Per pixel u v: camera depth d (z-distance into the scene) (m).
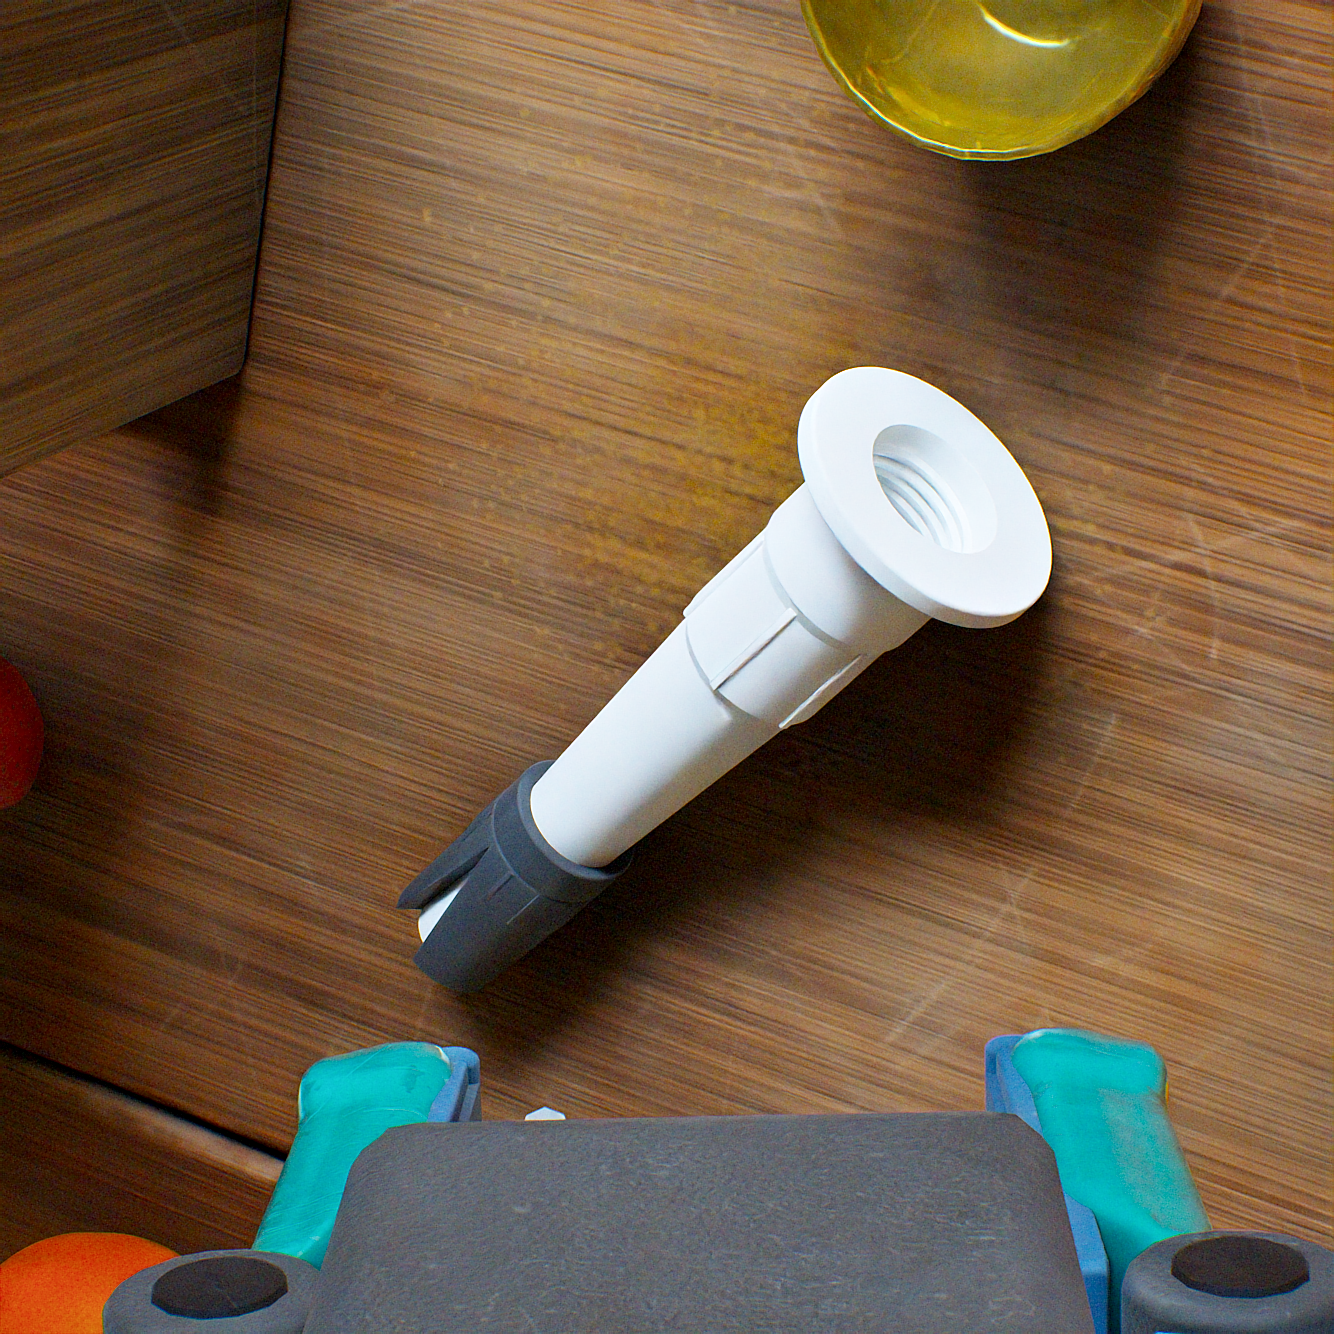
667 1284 0.141
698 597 0.430
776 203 0.432
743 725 0.432
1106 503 0.425
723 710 0.431
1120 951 0.443
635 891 0.475
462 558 0.471
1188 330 0.413
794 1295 0.140
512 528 0.465
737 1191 0.150
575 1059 0.488
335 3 0.452
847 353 0.434
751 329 0.439
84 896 0.521
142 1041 0.525
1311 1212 0.443
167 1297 0.224
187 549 0.491
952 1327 0.136
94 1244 0.520
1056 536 0.429
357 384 0.469
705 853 0.468
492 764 0.479
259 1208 0.524
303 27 0.456
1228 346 0.411
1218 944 0.437
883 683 0.447
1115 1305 0.236
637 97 0.437
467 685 0.477
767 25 0.425
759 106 0.429
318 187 0.462
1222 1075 0.442
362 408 0.470
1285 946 0.432
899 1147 0.155
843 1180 0.151
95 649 0.505
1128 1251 0.234
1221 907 0.435
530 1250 0.145
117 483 0.493
